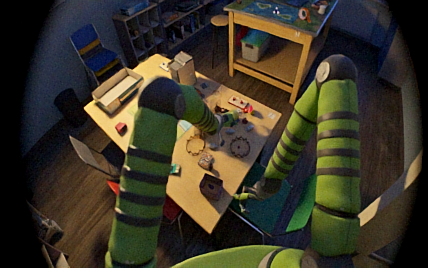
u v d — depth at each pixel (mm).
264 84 2773
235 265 553
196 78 1643
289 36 2005
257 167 1441
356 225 339
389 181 1767
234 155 1153
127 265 311
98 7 2299
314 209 398
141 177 328
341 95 388
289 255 459
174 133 376
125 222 316
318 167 413
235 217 1679
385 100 2498
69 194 1853
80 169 2038
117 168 1491
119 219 320
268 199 1293
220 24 2533
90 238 1590
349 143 367
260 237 1569
